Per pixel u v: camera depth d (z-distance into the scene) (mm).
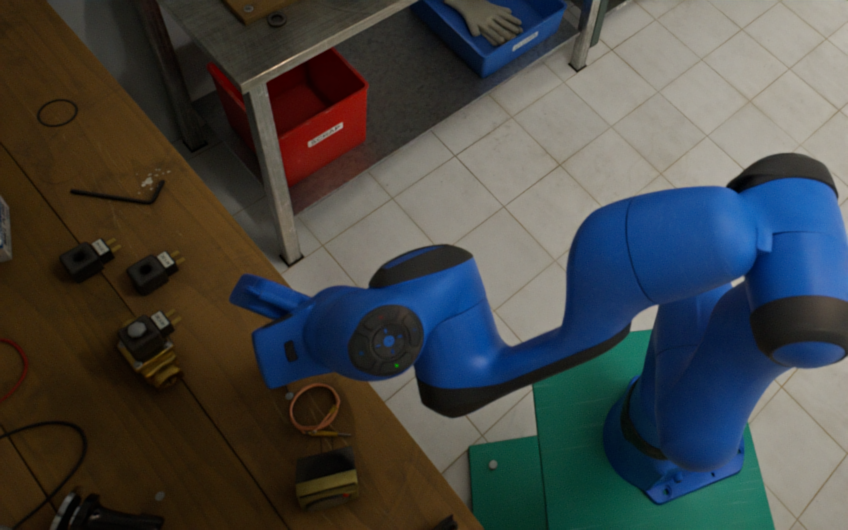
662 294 888
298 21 1760
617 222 900
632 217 896
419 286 963
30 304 1279
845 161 2797
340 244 2345
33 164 1397
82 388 1228
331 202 2410
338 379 1285
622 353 1530
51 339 1257
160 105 2310
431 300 956
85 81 1493
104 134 1444
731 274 873
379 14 1814
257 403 1250
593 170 2613
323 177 2257
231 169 2417
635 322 2361
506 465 2092
